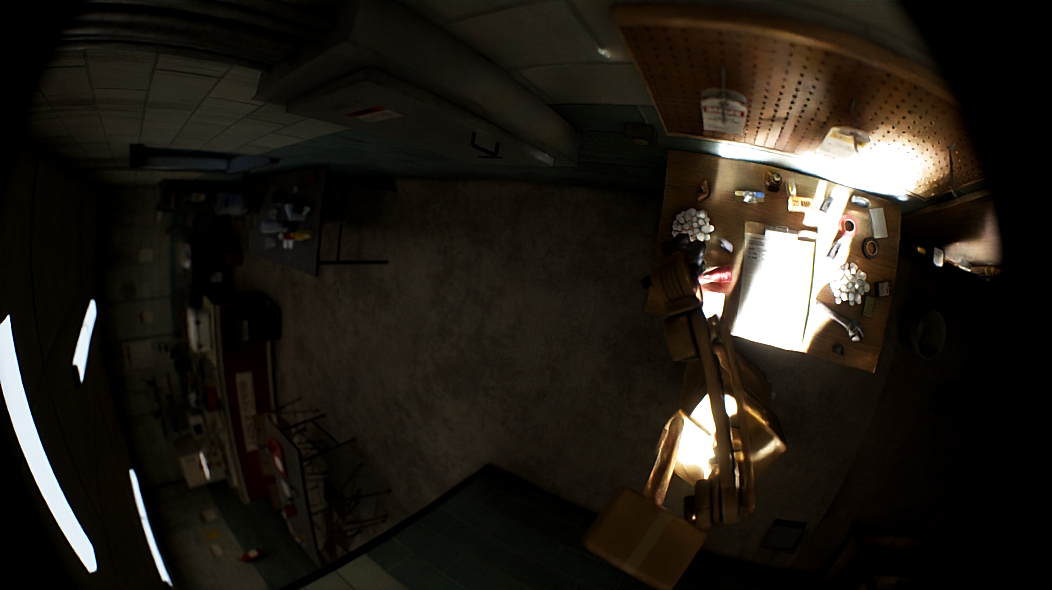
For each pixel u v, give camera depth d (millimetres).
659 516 479
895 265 563
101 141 900
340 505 3109
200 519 4465
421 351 2844
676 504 1811
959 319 704
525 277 2279
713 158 872
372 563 1492
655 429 1884
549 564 1658
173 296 4849
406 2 407
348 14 373
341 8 384
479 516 2007
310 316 3821
